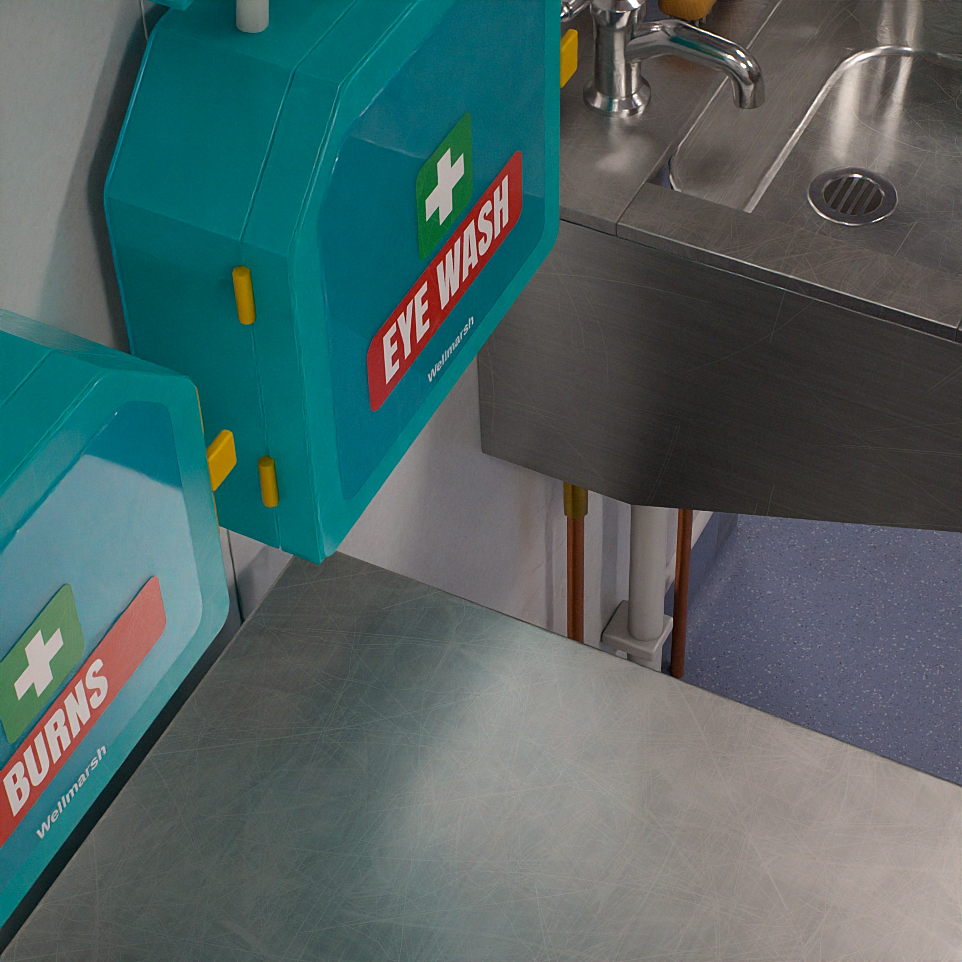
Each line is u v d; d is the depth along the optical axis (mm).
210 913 1178
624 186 1482
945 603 2437
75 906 1183
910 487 1499
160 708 1051
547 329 1558
